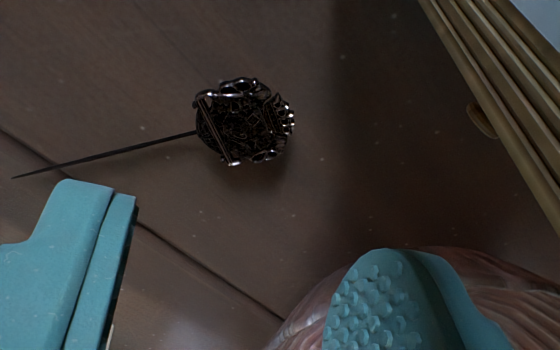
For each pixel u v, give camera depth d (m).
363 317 0.081
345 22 0.106
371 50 0.112
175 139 0.128
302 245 0.172
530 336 0.239
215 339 0.228
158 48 0.110
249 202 0.152
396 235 0.169
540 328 0.232
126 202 0.061
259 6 0.103
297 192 0.150
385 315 0.074
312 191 0.149
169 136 0.128
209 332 0.222
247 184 0.146
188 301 0.199
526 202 0.158
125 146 0.132
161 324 0.214
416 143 0.135
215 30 0.107
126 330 0.217
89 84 0.116
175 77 0.116
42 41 0.107
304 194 0.150
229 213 0.156
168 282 0.187
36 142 0.130
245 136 0.125
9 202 0.148
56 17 0.103
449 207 0.158
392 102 0.124
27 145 0.132
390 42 0.111
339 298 0.092
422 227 0.166
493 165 0.143
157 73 0.115
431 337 0.063
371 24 0.107
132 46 0.109
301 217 0.159
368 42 0.110
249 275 0.186
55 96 0.119
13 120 0.124
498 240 0.174
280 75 0.116
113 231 0.054
